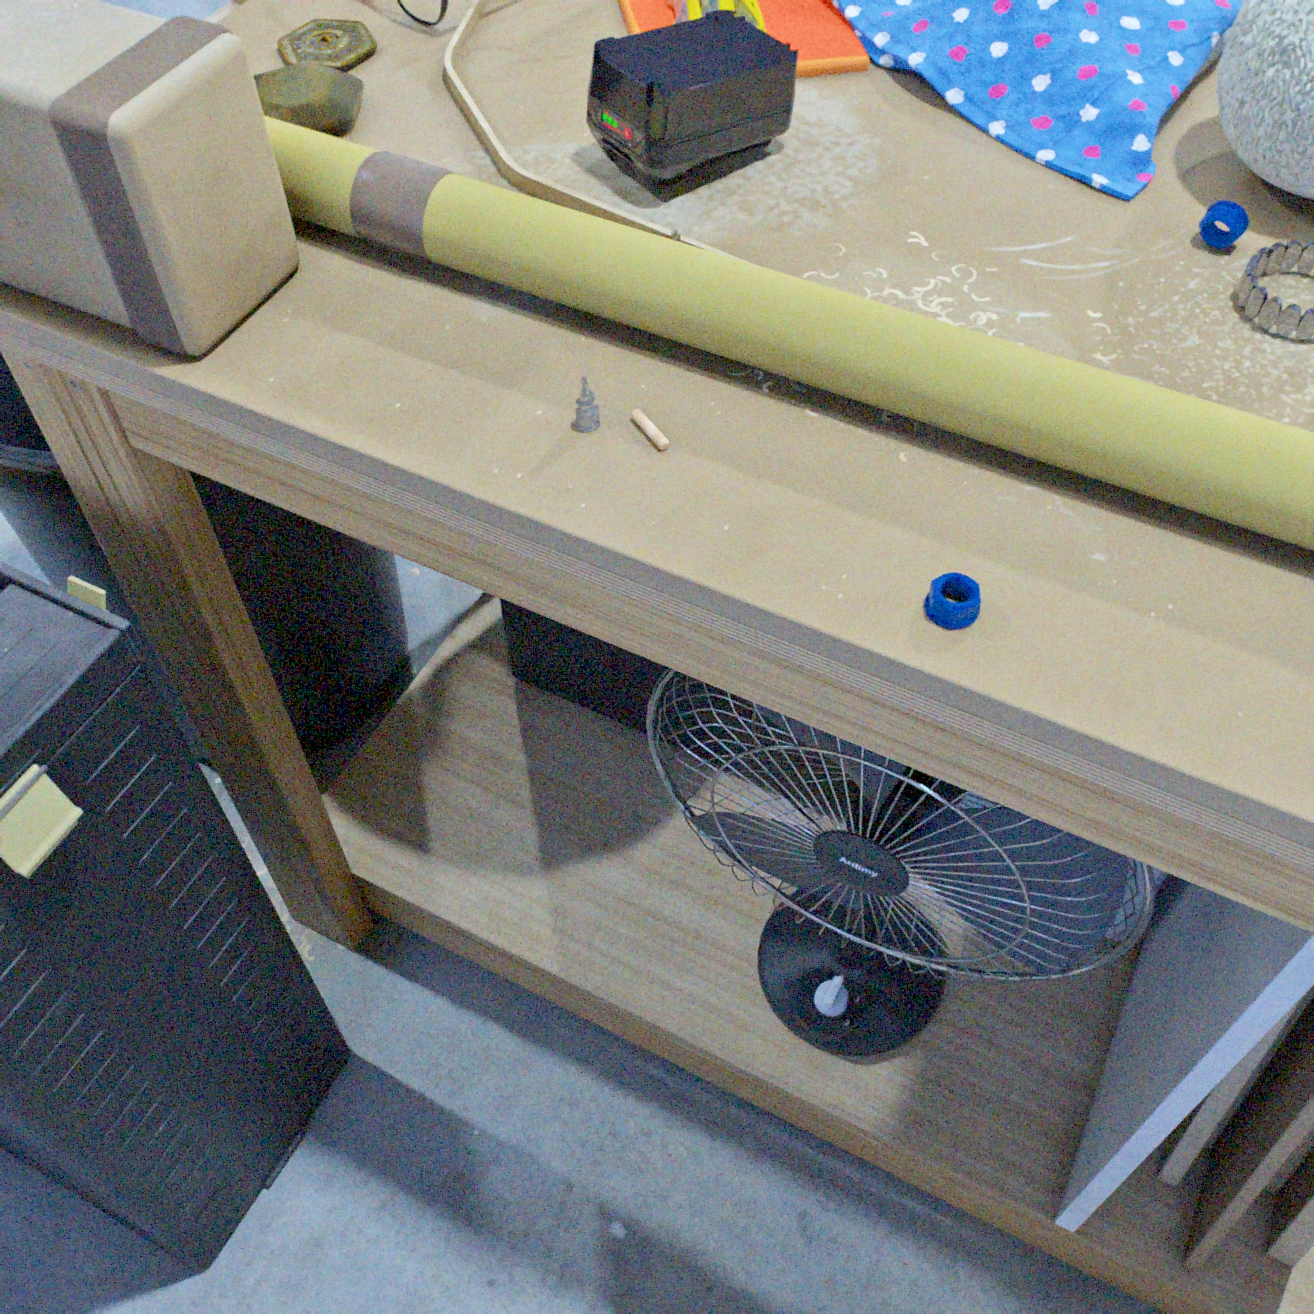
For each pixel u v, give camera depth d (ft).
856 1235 4.222
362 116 2.841
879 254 2.535
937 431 2.232
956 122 2.819
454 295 2.462
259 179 2.291
